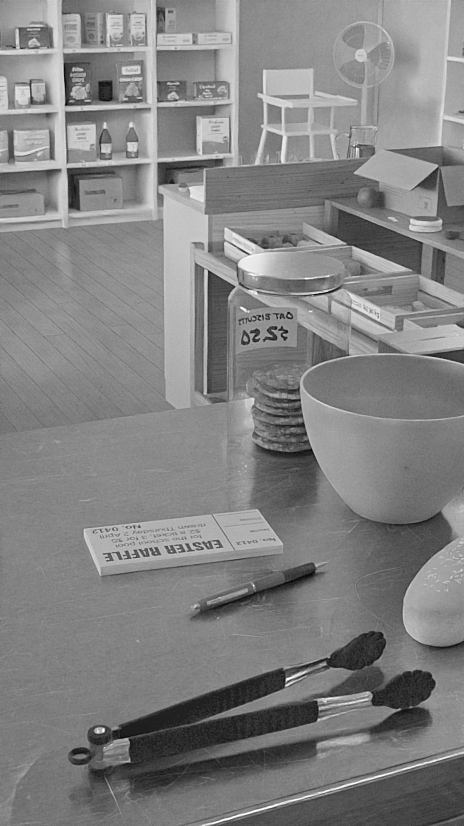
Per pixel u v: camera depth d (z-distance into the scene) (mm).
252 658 969
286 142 8081
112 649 978
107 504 1219
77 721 890
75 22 7775
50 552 1126
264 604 1046
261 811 799
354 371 1263
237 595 1044
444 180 4314
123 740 831
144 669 953
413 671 902
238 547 1120
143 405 5192
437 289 3914
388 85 8932
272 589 1069
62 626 1009
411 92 8683
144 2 7985
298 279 1253
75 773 836
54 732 878
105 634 999
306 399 1159
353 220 4868
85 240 7815
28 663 958
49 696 918
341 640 995
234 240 4507
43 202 8046
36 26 7738
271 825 806
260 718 862
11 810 801
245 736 862
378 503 1160
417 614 977
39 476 1278
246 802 811
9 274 7051
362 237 4908
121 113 8354
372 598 1057
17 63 7977
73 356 5756
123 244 7734
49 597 1051
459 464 1137
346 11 8791
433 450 1114
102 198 8213
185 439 1374
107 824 790
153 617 1024
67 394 5298
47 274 7063
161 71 8374
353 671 954
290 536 1161
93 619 1020
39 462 1310
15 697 917
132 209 8278
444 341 1407
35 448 1345
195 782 829
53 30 7775
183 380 5047
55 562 1108
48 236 7898
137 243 7762
